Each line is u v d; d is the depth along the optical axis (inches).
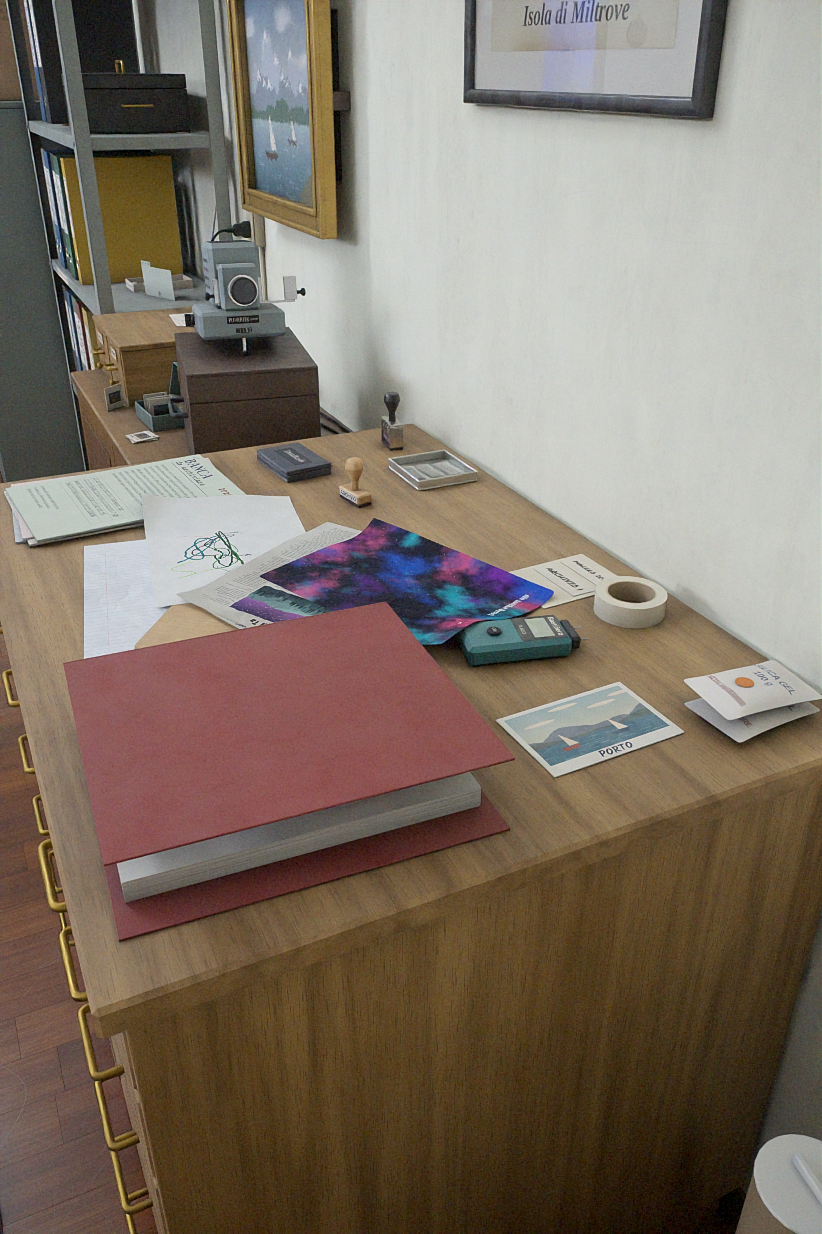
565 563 49.48
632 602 46.07
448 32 55.21
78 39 106.54
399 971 31.53
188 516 53.81
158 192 107.28
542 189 50.25
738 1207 52.89
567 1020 37.11
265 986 29.15
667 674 40.60
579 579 47.94
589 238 47.60
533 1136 39.90
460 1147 37.87
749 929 39.95
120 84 91.35
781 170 36.43
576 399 51.41
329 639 37.14
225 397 66.56
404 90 61.23
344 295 76.91
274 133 77.98
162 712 32.90
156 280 101.81
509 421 58.09
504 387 57.79
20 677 40.22
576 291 49.45
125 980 26.91
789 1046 46.70
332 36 69.39
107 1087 61.65
